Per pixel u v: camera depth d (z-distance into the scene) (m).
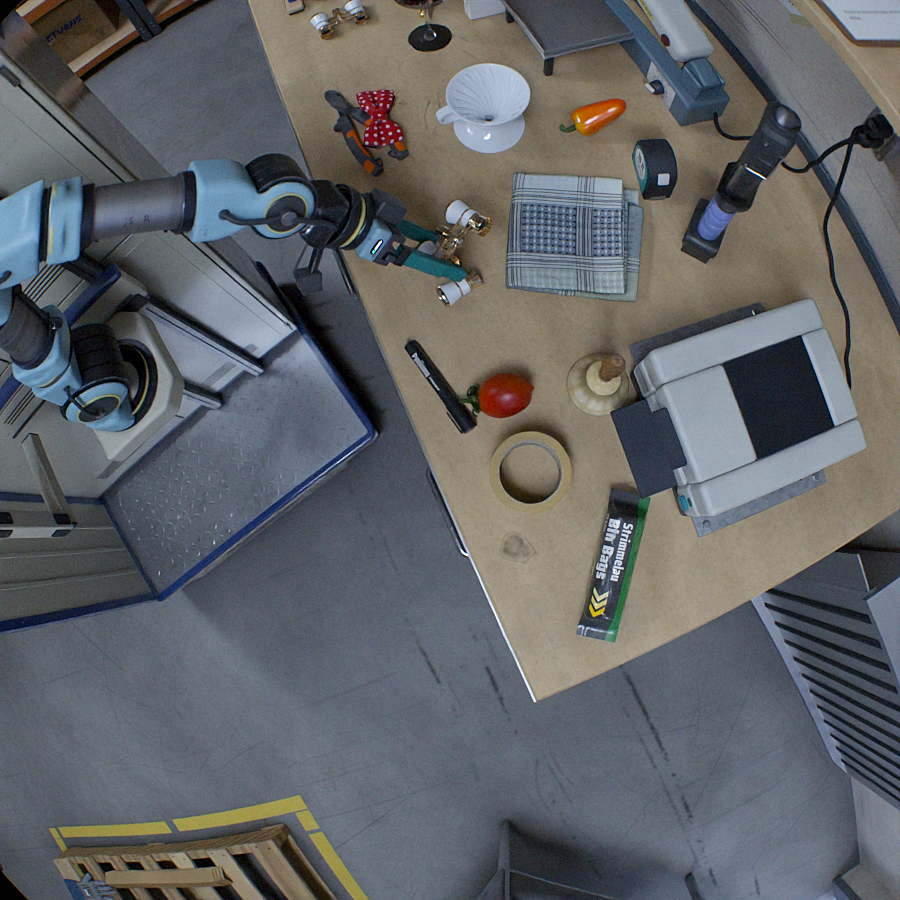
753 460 0.714
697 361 0.723
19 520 0.760
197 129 1.875
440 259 0.729
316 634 1.730
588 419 0.857
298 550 1.750
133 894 1.651
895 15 0.353
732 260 0.870
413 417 0.864
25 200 0.405
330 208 0.600
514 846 1.662
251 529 1.598
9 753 1.710
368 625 1.729
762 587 0.832
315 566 1.745
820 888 1.591
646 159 0.815
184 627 1.740
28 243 0.409
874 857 1.444
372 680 1.716
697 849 1.640
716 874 1.627
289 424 1.614
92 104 0.692
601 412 0.849
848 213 0.844
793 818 1.635
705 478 0.713
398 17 0.921
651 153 0.811
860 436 0.710
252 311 1.359
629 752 1.679
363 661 1.721
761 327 0.724
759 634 1.696
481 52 0.909
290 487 1.602
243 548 1.755
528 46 0.908
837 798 1.633
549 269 0.856
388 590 1.735
